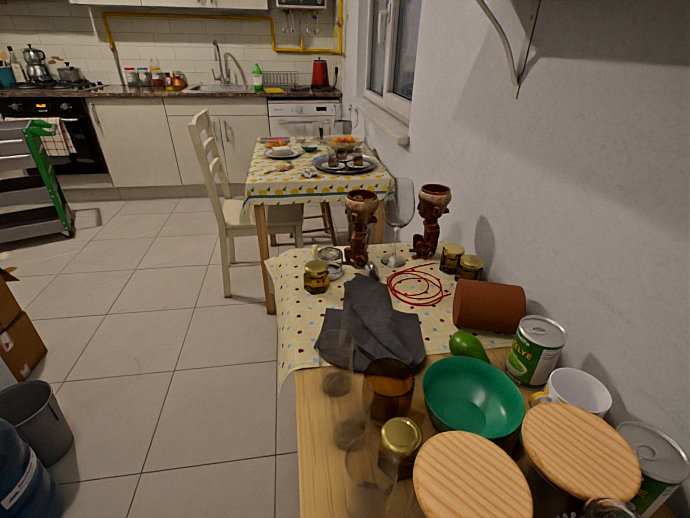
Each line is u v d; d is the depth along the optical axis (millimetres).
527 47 706
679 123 445
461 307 708
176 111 2913
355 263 933
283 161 1805
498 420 561
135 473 1225
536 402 608
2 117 2722
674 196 456
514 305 693
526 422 436
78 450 1289
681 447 467
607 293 564
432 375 601
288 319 787
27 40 2986
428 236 977
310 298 841
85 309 1959
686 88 434
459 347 650
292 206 2069
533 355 593
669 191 462
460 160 1019
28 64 2901
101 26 3011
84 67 3138
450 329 758
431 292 870
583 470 388
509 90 776
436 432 558
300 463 513
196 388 1527
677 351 465
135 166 3083
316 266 839
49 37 2997
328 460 518
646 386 510
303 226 2885
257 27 3175
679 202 451
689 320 448
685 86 435
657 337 489
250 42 3225
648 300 499
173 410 1434
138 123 2917
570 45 605
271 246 2595
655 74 470
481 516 348
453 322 764
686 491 465
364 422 571
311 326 756
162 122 2939
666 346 478
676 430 472
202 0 2769
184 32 3116
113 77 3207
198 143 1619
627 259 526
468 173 978
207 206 3201
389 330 708
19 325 1534
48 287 2126
